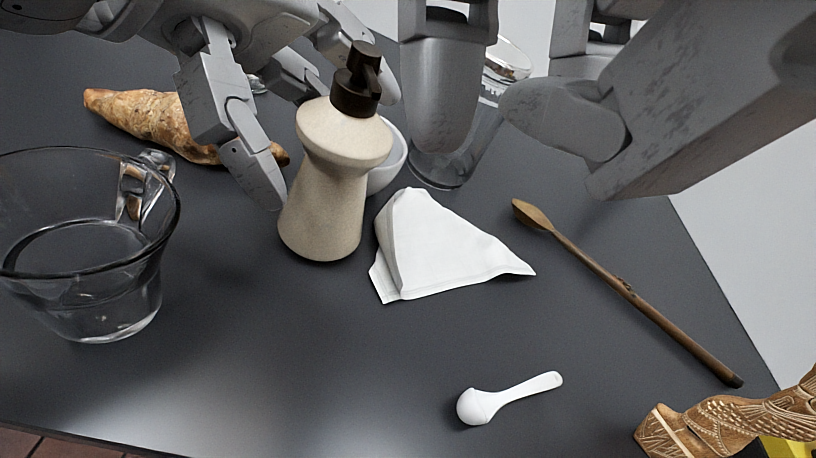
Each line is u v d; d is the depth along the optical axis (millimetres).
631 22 120
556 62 124
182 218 289
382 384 268
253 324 259
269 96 433
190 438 205
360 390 259
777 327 487
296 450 221
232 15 176
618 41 125
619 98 73
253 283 278
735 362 461
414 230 369
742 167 612
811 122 538
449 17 107
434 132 108
